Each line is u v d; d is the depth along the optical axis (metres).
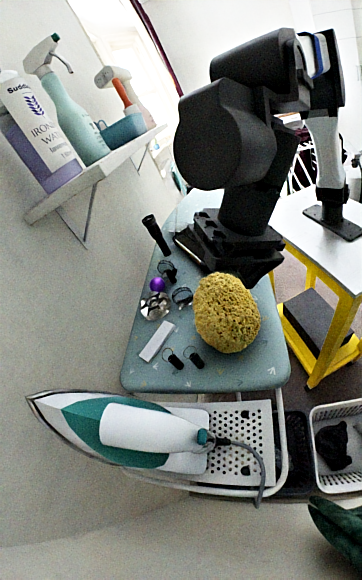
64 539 0.202
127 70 0.519
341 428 0.652
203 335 0.342
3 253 0.271
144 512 0.394
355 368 0.819
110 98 0.687
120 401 0.216
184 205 0.882
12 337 0.263
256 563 0.180
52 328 0.335
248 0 1.331
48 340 0.322
